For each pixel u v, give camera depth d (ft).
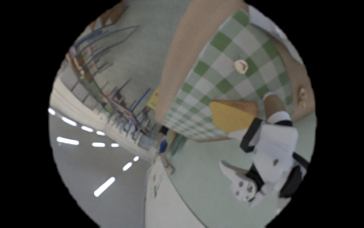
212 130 1.251
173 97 0.907
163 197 2.064
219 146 1.487
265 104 0.326
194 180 1.503
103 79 6.077
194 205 0.921
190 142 2.943
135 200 3.640
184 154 2.838
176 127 1.823
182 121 1.396
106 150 9.431
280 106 0.186
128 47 2.251
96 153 5.855
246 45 0.175
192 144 2.703
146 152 22.122
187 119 1.254
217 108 0.712
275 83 0.214
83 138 4.975
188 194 1.303
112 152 10.822
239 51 0.235
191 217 0.677
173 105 1.042
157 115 1.644
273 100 0.243
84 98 6.533
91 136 8.103
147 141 24.387
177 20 1.033
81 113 6.510
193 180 1.531
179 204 1.225
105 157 7.199
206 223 0.392
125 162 11.104
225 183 0.832
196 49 0.352
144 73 4.030
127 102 10.050
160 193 2.503
